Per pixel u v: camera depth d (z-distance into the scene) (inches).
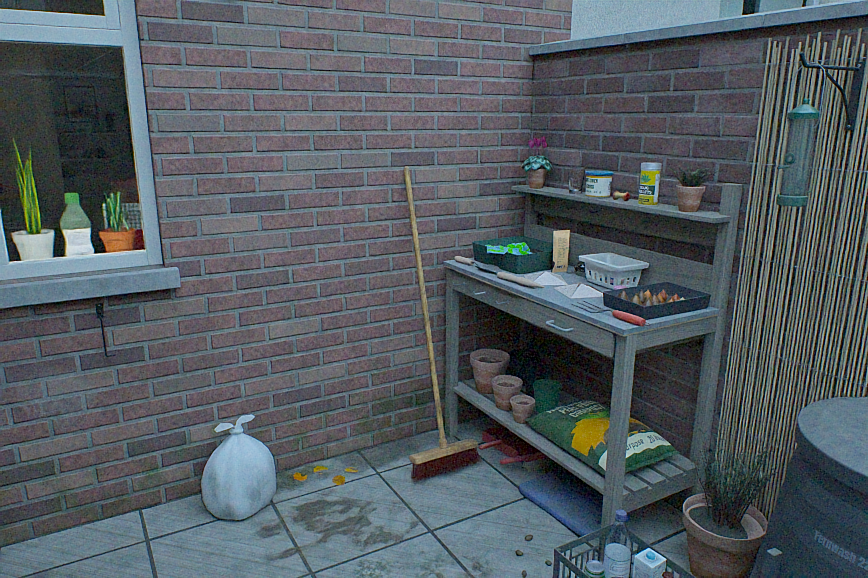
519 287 96.93
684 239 91.07
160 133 88.72
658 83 93.16
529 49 115.23
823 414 59.61
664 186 94.55
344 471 110.07
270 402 106.01
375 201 107.23
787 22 75.01
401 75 104.46
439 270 116.68
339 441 114.33
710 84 85.88
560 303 88.82
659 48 92.36
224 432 103.21
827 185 73.98
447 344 117.88
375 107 103.48
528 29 114.50
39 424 89.43
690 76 88.38
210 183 93.50
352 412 114.31
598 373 111.88
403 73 104.55
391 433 119.56
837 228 73.31
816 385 78.59
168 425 98.45
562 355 119.70
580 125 107.98
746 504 80.47
